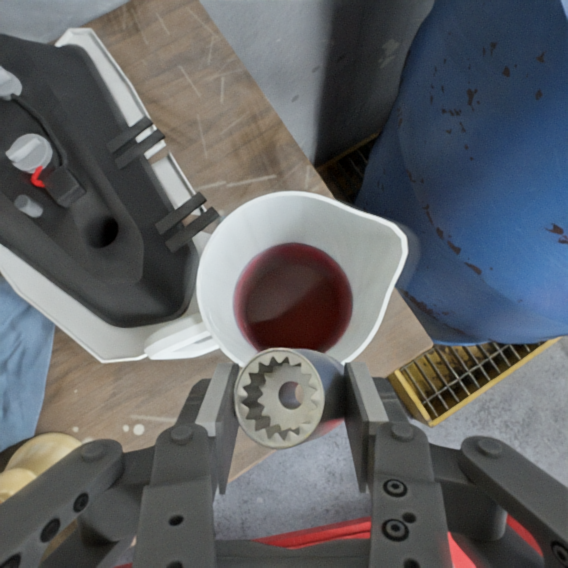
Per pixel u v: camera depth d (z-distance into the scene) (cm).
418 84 50.2
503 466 8.7
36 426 38.5
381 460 8.9
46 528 7.4
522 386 122.8
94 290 32.9
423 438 9.6
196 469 8.7
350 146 124.0
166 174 39.3
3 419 37.3
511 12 30.3
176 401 38.8
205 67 44.4
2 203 33.7
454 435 120.6
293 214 27.5
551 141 31.5
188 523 6.7
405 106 54.7
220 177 42.4
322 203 25.1
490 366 111.5
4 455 37.9
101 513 8.9
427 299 76.9
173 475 8.5
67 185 31.1
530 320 59.3
